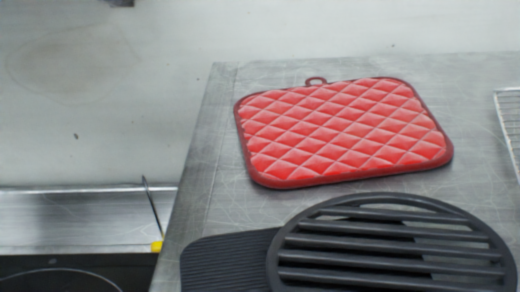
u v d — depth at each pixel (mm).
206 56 1098
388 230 630
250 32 1076
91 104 1146
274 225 680
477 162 741
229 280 616
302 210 695
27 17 1086
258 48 1087
